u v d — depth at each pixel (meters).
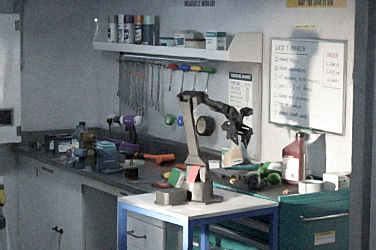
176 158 5.575
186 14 5.425
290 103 4.639
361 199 2.700
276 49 4.711
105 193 5.450
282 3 4.663
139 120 5.717
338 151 4.369
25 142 6.179
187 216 3.650
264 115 4.841
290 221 4.029
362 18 2.653
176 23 5.524
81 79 6.355
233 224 4.304
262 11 4.806
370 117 2.679
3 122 5.815
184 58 5.135
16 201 6.209
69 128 6.347
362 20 2.653
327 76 4.392
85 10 6.319
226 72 5.078
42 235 5.901
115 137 6.223
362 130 2.679
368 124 2.678
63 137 5.864
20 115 5.854
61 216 5.637
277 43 4.701
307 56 4.508
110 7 6.219
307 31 4.511
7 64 5.778
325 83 4.407
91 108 6.415
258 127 4.857
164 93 5.647
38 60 6.186
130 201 3.943
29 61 6.156
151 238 4.717
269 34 4.767
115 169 5.159
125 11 6.046
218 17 5.148
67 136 5.912
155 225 4.675
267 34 4.781
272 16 4.737
